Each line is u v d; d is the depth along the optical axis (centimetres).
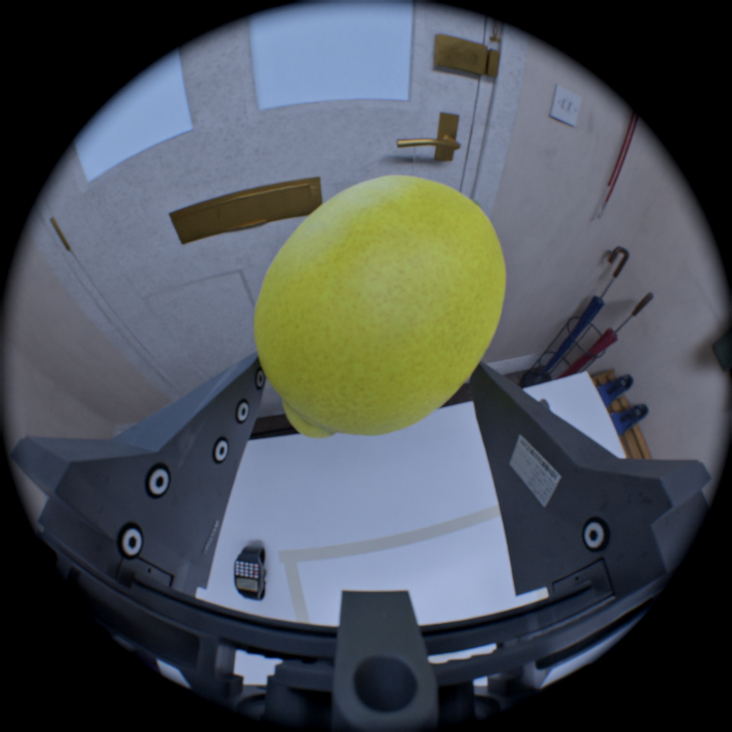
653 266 58.9
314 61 24.9
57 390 64.6
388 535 30.5
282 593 25.8
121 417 95.7
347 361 6.1
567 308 96.5
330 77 28.1
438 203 6.0
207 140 31.1
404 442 37.4
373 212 5.8
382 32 21.1
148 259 46.0
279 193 43.9
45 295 37.5
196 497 5.7
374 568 28.1
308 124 34.2
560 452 5.2
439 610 24.6
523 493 6.4
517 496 6.7
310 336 6.1
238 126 31.0
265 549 28.9
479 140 39.9
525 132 37.5
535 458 6.0
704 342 42.0
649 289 63.6
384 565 28.3
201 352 76.4
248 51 19.8
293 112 31.7
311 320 6.0
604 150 37.5
